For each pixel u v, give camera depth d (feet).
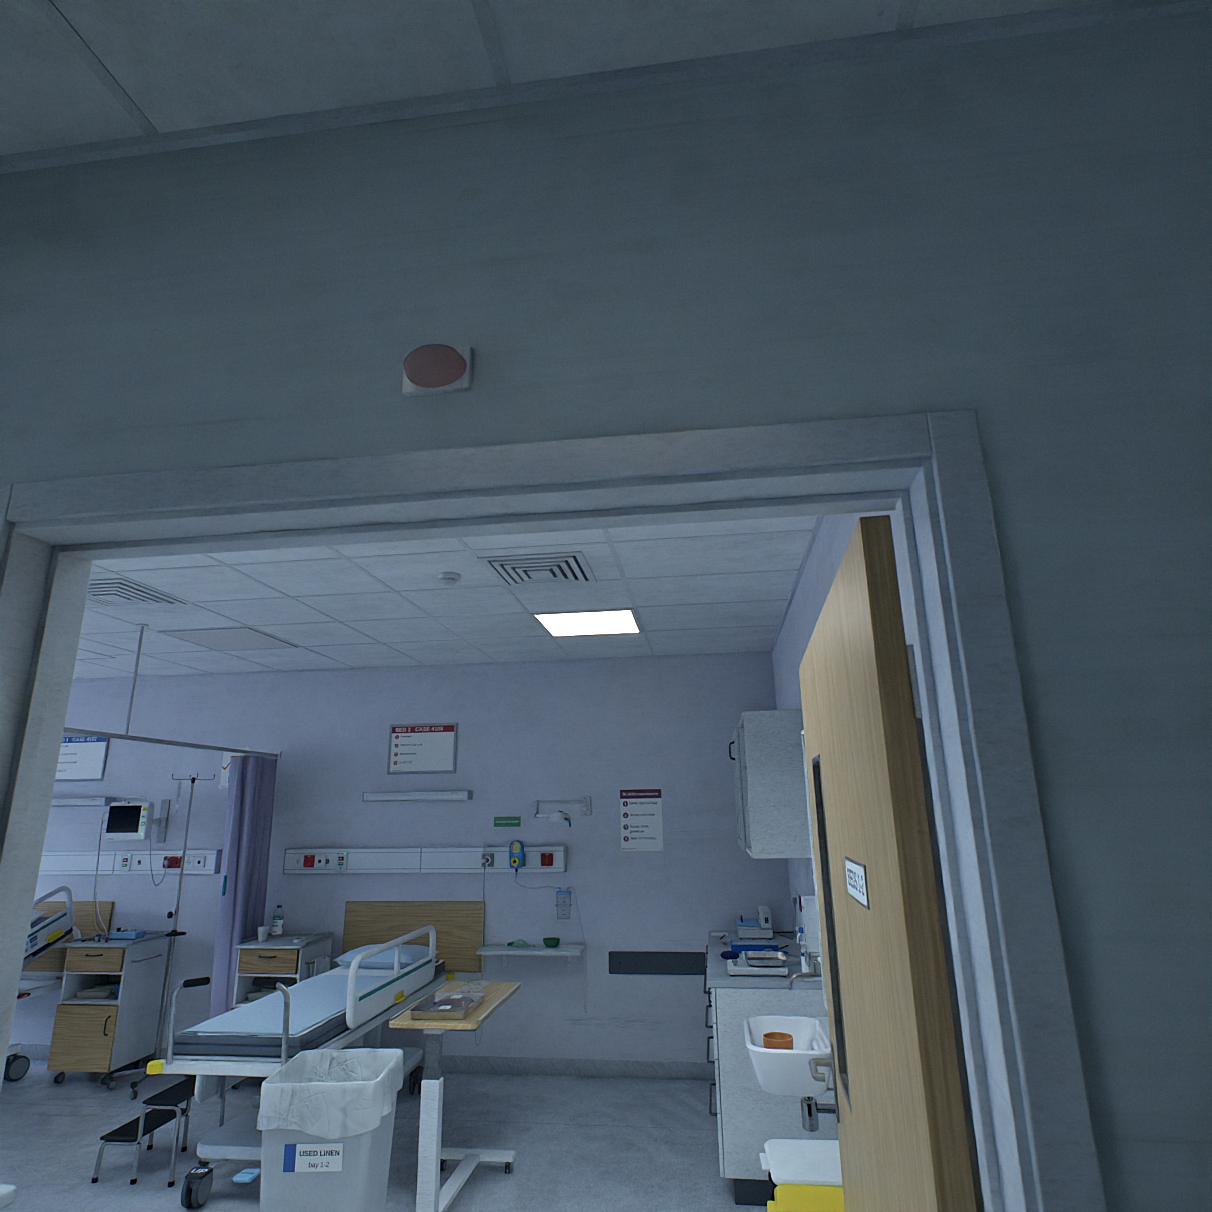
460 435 3.576
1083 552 3.048
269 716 19.960
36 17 3.660
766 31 3.778
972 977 2.916
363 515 3.662
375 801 18.701
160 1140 13.715
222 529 3.813
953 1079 3.070
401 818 18.781
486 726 19.103
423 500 3.512
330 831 18.935
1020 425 3.222
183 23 3.698
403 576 12.352
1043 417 3.217
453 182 3.982
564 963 17.396
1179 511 3.040
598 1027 16.951
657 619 15.385
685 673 18.778
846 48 3.793
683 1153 12.878
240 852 17.700
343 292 3.889
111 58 3.862
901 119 3.709
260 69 3.931
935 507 3.178
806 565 11.783
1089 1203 2.464
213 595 13.250
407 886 18.327
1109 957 2.670
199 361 3.897
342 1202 8.555
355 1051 10.057
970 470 3.159
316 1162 8.637
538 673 19.284
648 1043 16.732
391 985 13.678
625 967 17.134
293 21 3.696
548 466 3.427
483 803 18.606
